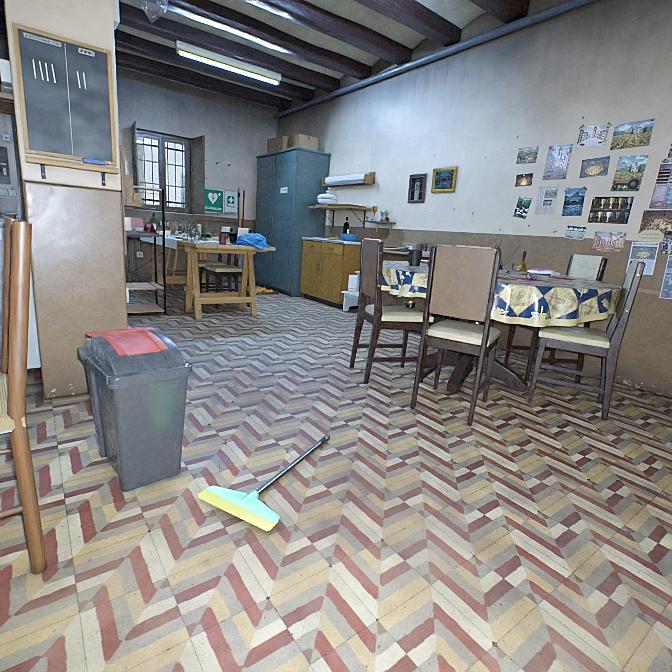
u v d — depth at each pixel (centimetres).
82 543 118.3
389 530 133.0
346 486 154.5
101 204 200.5
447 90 406.7
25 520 102.7
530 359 289.3
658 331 284.1
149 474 145.6
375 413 220.4
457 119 400.1
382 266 245.8
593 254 313.0
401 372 291.6
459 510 145.6
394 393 251.1
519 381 269.8
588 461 186.9
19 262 89.7
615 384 301.6
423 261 322.3
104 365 135.4
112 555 114.9
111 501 136.6
